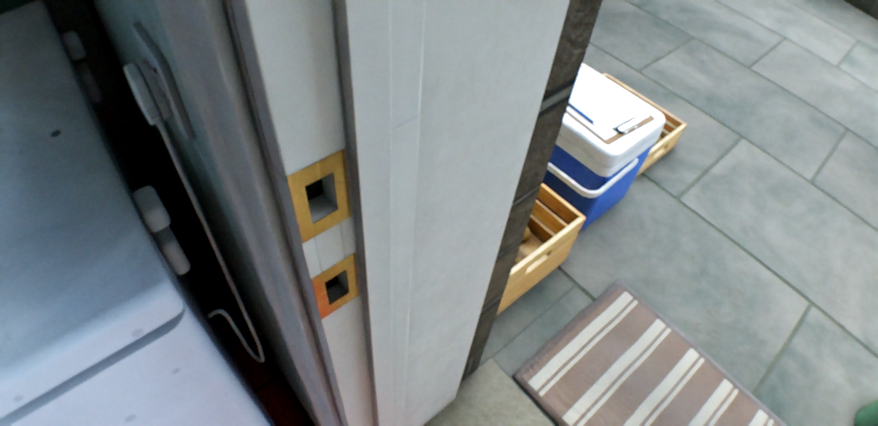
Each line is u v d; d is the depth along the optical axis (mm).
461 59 375
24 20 759
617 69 2238
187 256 1457
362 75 269
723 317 1403
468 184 517
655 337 1347
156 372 510
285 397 1200
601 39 2410
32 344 398
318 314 435
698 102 2108
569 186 1507
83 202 507
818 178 1829
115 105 1114
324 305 427
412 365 794
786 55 2460
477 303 817
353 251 404
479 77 406
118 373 469
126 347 470
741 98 2154
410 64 308
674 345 1331
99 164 545
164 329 486
